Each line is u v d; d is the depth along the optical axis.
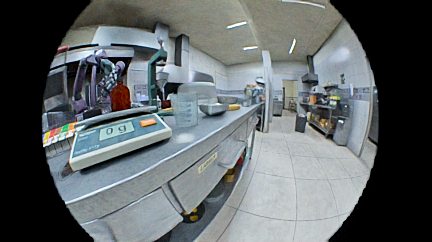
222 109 0.368
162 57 0.337
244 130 0.466
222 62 5.022
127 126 0.127
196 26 1.812
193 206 0.164
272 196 0.605
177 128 0.246
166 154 0.121
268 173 0.945
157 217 0.083
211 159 0.210
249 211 0.518
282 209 0.417
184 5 0.944
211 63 4.169
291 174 0.794
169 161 0.113
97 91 0.514
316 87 1.937
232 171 0.765
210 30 2.054
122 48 0.811
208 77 3.367
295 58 2.842
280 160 1.129
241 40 2.558
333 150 0.742
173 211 0.113
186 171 0.144
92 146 0.059
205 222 0.352
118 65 0.413
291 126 2.553
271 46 2.549
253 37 2.240
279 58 3.426
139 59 1.582
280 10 0.709
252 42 2.581
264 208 0.504
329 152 0.772
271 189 0.696
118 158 0.092
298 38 1.414
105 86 0.227
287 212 0.361
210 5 1.023
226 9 1.141
